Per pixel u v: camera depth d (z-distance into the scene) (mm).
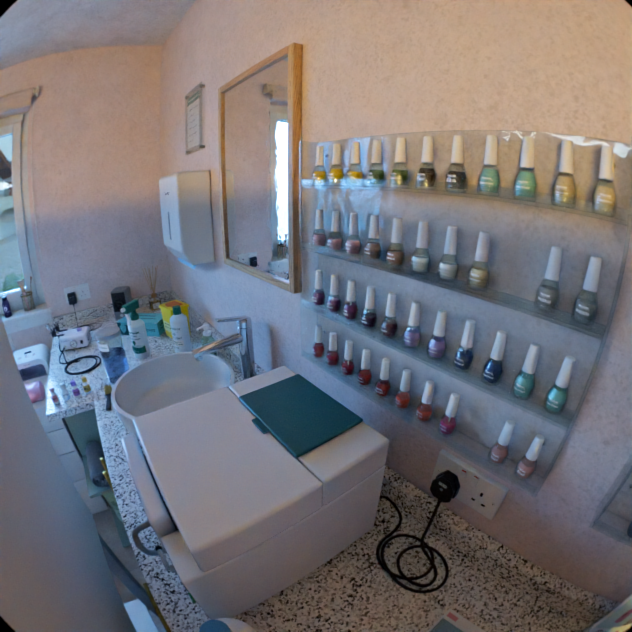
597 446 333
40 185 1234
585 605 289
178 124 1280
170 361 1012
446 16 342
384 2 405
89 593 333
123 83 1314
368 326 599
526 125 327
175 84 1243
